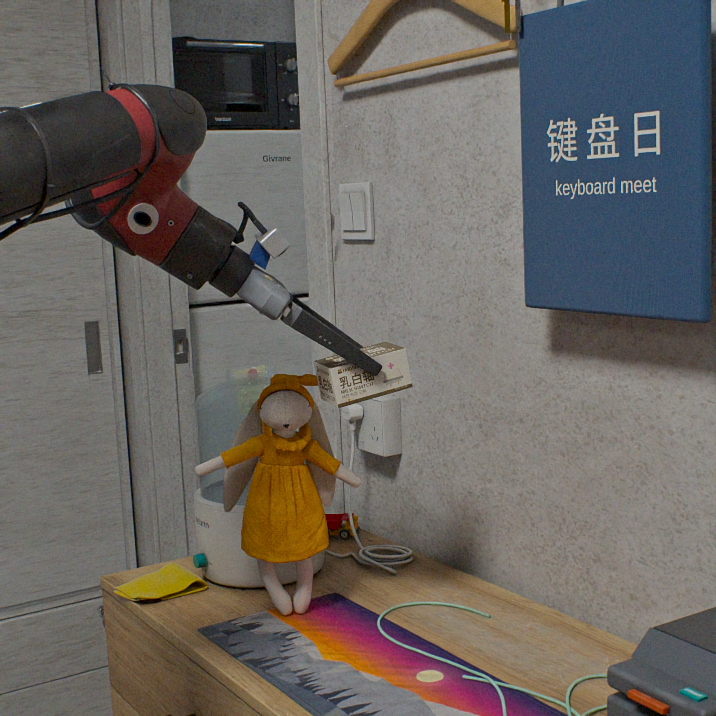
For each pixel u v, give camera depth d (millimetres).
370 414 1657
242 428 1374
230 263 1222
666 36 1073
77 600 2598
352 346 1244
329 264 1755
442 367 1545
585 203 1193
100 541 2639
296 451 1355
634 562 1271
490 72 1387
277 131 2711
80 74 2504
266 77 2891
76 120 980
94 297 2573
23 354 2496
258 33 3310
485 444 1482
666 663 995
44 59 2456
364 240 1677
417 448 1620
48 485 2557
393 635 1315
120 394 2606
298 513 1351
